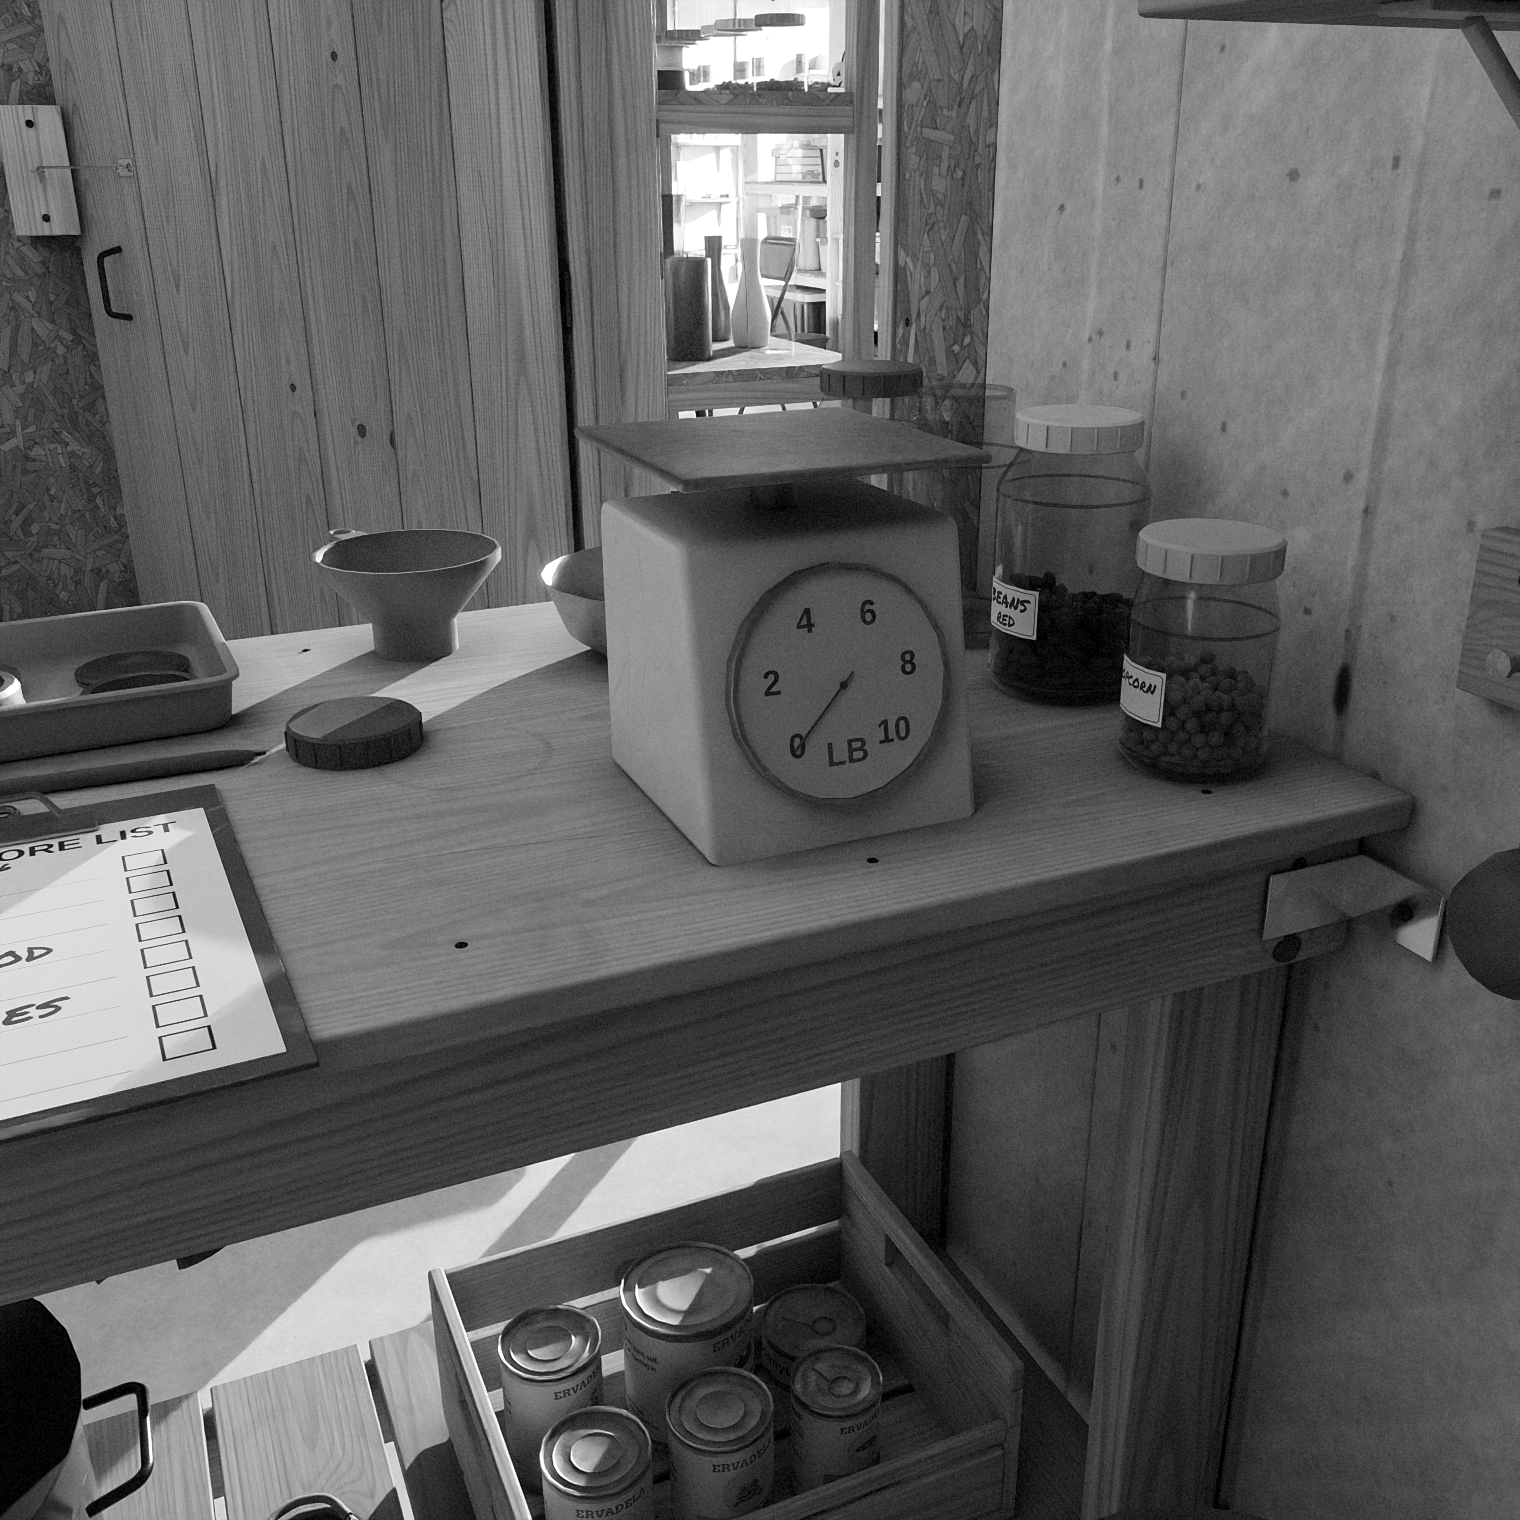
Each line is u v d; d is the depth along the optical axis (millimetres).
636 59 1936
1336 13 533
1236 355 872
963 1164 1357
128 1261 613
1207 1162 933
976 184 1090
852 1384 1079
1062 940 765
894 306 1226
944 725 757
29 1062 559
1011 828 758
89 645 1004
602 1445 1015
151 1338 1615
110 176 2234
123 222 2253
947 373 1168
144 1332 1623
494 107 1921
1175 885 785
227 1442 1175
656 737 759
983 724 896
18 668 986
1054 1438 1174
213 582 2427
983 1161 1320
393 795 801
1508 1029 768
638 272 2031
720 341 2581
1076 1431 1181
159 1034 576
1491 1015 777
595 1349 1093
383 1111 638
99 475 2578
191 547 2422
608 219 1979
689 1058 694
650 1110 695
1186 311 905
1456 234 722
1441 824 787
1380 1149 867
